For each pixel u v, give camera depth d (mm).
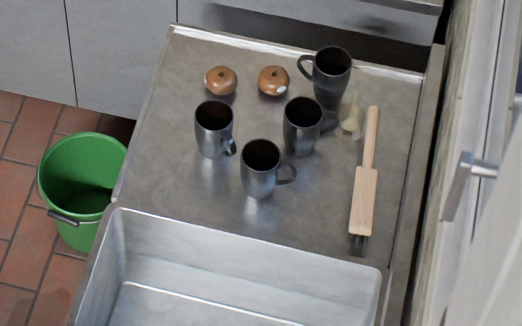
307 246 2469
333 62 2663
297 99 2550
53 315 3308
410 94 2693
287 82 2675
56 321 3298
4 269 3396
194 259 2622
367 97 2691
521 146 1157
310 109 2572
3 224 3481
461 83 2175
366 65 2729
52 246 3435
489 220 1318
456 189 1524
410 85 2708
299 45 3079
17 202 3523
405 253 2323
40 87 3566
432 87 2552
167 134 2646
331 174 2576
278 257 2512
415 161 2445
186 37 2804
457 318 1416
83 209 3499
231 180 2573
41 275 3381
